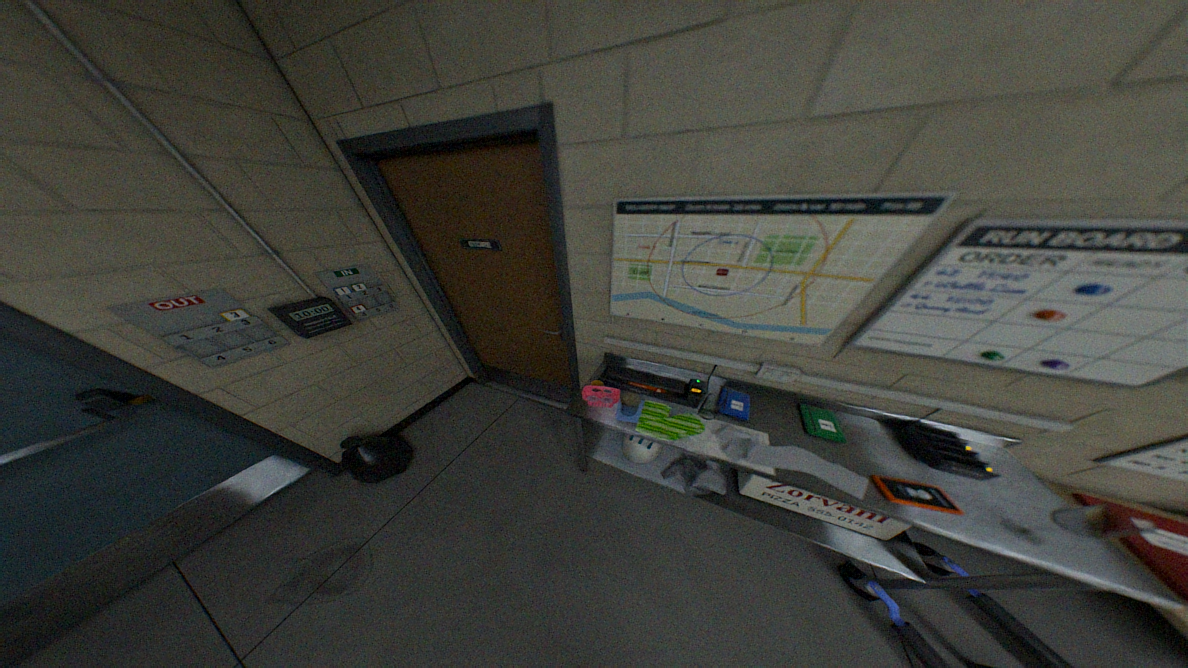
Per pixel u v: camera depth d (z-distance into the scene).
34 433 0.789
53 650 0.897
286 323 1.079
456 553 1.139
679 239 0.760
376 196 1.145
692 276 0.822
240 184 0.900
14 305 0.652
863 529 0.952
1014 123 0.432
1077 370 0.609
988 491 0.684
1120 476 0.742
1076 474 0.786
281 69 0.900
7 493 0.780
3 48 0.572
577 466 1.514
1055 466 0.794
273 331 1.066
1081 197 0.456
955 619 0.946
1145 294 0.493
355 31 0.727
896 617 0.897
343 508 1.314
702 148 0.609
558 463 1.533
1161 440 0.648
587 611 0.973
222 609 0.986
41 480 0.819
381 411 1.602
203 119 0.804
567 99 0.644
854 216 0.580
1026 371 0.647
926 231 0.558
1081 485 0.803
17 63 0.587
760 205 0.632
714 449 0.807
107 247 0.732
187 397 0.928
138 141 0.727
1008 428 0.775
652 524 1.236
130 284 0.777
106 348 0.773
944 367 0.726
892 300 0.654
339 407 1.385
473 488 1.401
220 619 0.962
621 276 0.924
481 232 1.140
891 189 0.536
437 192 1.084
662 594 1.013
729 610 0.972
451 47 0.665
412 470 1.500
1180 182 0.413
